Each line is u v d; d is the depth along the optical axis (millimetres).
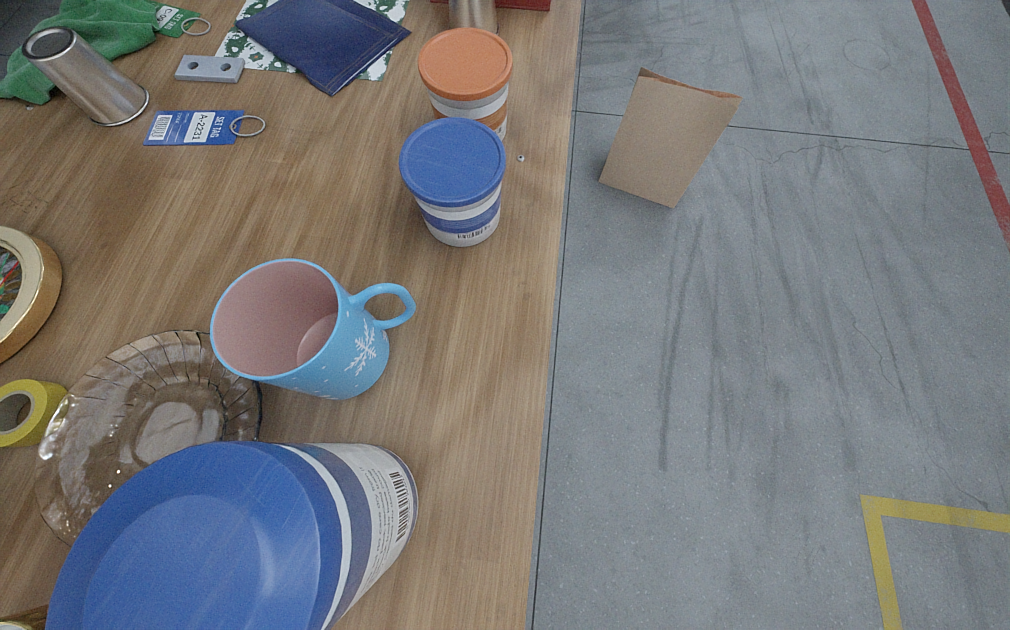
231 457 167
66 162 469
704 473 1135
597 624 1004
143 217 441
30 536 326
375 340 342
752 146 1580
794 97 1679
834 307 1325
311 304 358
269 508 159
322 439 355
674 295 1340
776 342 1279
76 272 416
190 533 152
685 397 1214
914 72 1736
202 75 514
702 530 1081
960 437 1172
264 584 148
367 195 453
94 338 389
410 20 564
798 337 1286
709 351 1268
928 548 1067
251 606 144
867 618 1009
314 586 151
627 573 1044
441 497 338
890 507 1103
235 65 520
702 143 1217
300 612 148
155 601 144
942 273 1373
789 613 1013
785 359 1259
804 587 1034
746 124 1622
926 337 1287
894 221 1451
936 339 1284
